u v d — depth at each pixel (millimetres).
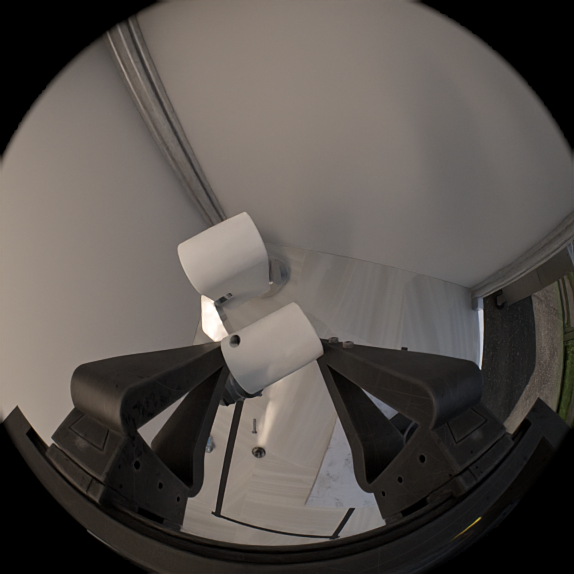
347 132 166
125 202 168
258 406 343
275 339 71
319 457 296
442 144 128
